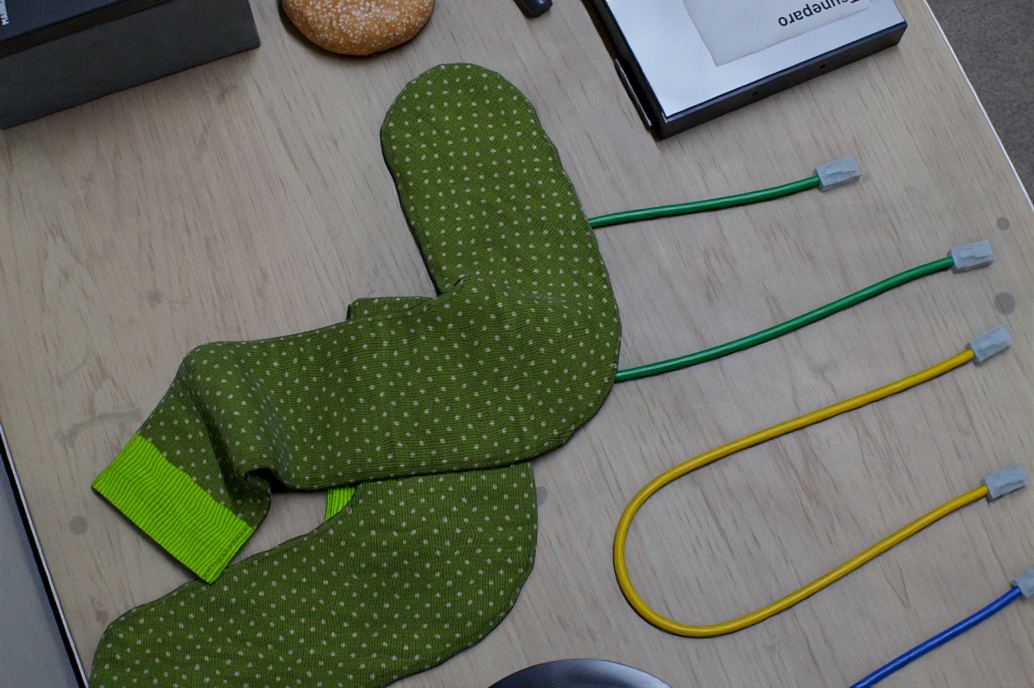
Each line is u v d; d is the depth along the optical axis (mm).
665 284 803
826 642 754
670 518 771
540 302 770
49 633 752
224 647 744
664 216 813
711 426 783
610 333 784
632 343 794
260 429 744
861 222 813
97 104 828
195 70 833
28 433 779
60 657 754
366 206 813
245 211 812
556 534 768
